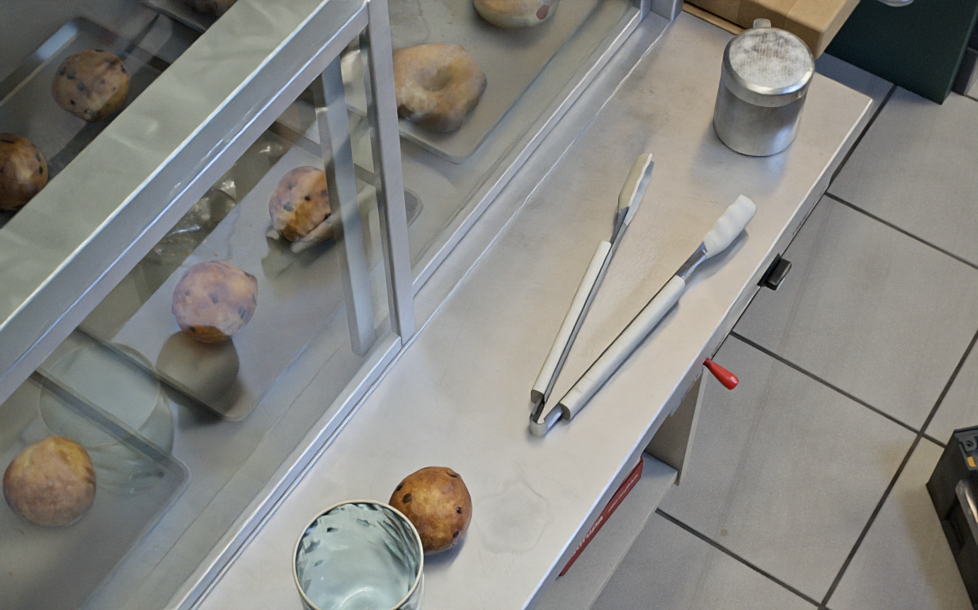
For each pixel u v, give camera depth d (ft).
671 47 4.240
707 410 6.900
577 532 3.427
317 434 3.485
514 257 3.844
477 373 3.655
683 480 6.705
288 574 3.369
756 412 6.893
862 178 7.638
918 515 6.606
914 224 7.478
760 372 7.010
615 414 3.591
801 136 4.060
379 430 3.570
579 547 5.878
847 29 7.893
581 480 3.495
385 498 3.472
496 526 3.432
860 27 7.831
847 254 7.378
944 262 7.350
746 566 6.478
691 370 3.686
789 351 7.073
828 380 6.986
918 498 6.651
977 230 7.456
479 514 3.448
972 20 7.381
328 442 3.538
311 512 3.453
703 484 6.694
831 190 7.597
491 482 3.493
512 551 3.398
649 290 3.787
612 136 4.063
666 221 3.905
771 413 6.890
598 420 3.582
